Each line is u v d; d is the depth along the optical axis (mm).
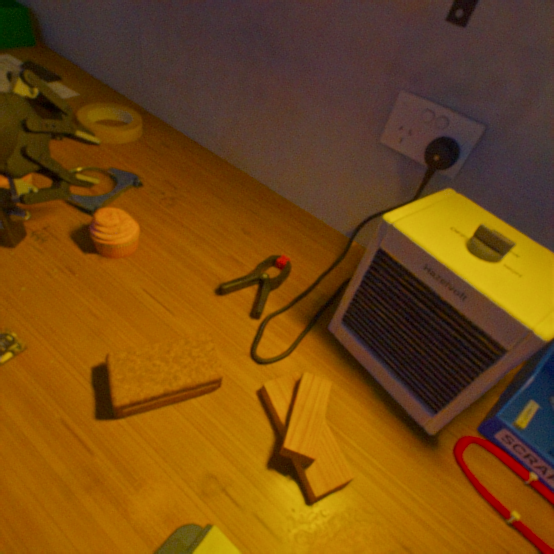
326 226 685
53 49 945
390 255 428
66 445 371
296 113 622
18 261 504
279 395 425
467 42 448
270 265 579
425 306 381
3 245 511
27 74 404
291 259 608
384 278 409
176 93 765
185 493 363
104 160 688
